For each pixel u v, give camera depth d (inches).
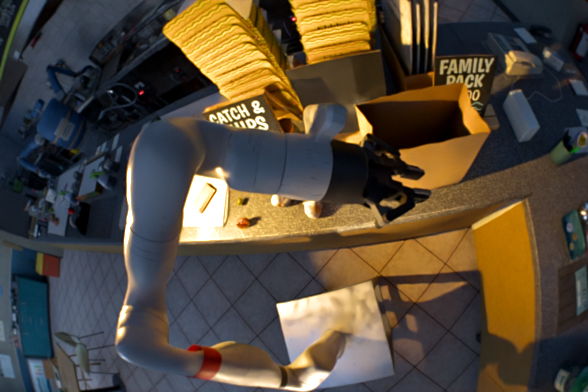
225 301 66.94
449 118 21.36
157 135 7.43
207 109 26.18
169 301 74.27
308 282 60.65
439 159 18.26
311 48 23.52
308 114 11.16
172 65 83.68
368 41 22.24
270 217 31.95
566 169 18.04
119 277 88.68
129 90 91.58
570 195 16.99
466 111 16.72
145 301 12.12
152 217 8.69
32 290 106.68
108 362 76.24
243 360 14.53
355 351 28.21
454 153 17.29
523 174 21.11
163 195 8.29
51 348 102.67
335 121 8.94
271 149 9.29
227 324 64.11
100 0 65.45
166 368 10.97
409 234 43.31
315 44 22.84
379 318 28.84
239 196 34.89
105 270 94.67
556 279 15.24
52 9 54.68
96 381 75.54
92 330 87.11
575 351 9.37
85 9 65.91
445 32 31.53
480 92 21.42
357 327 29.43
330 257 60.92
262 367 15.21
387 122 21.84
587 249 13.52
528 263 20.62
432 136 24.37
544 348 12.75
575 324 11.16
